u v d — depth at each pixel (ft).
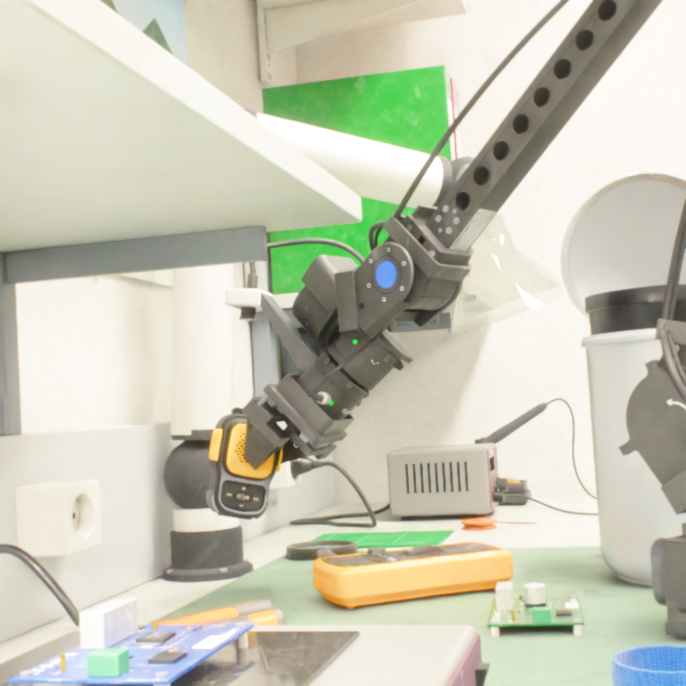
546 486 5.954
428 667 1.487
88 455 3.344
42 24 1.280
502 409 6.033
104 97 1.586
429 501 5.051
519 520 4.879
